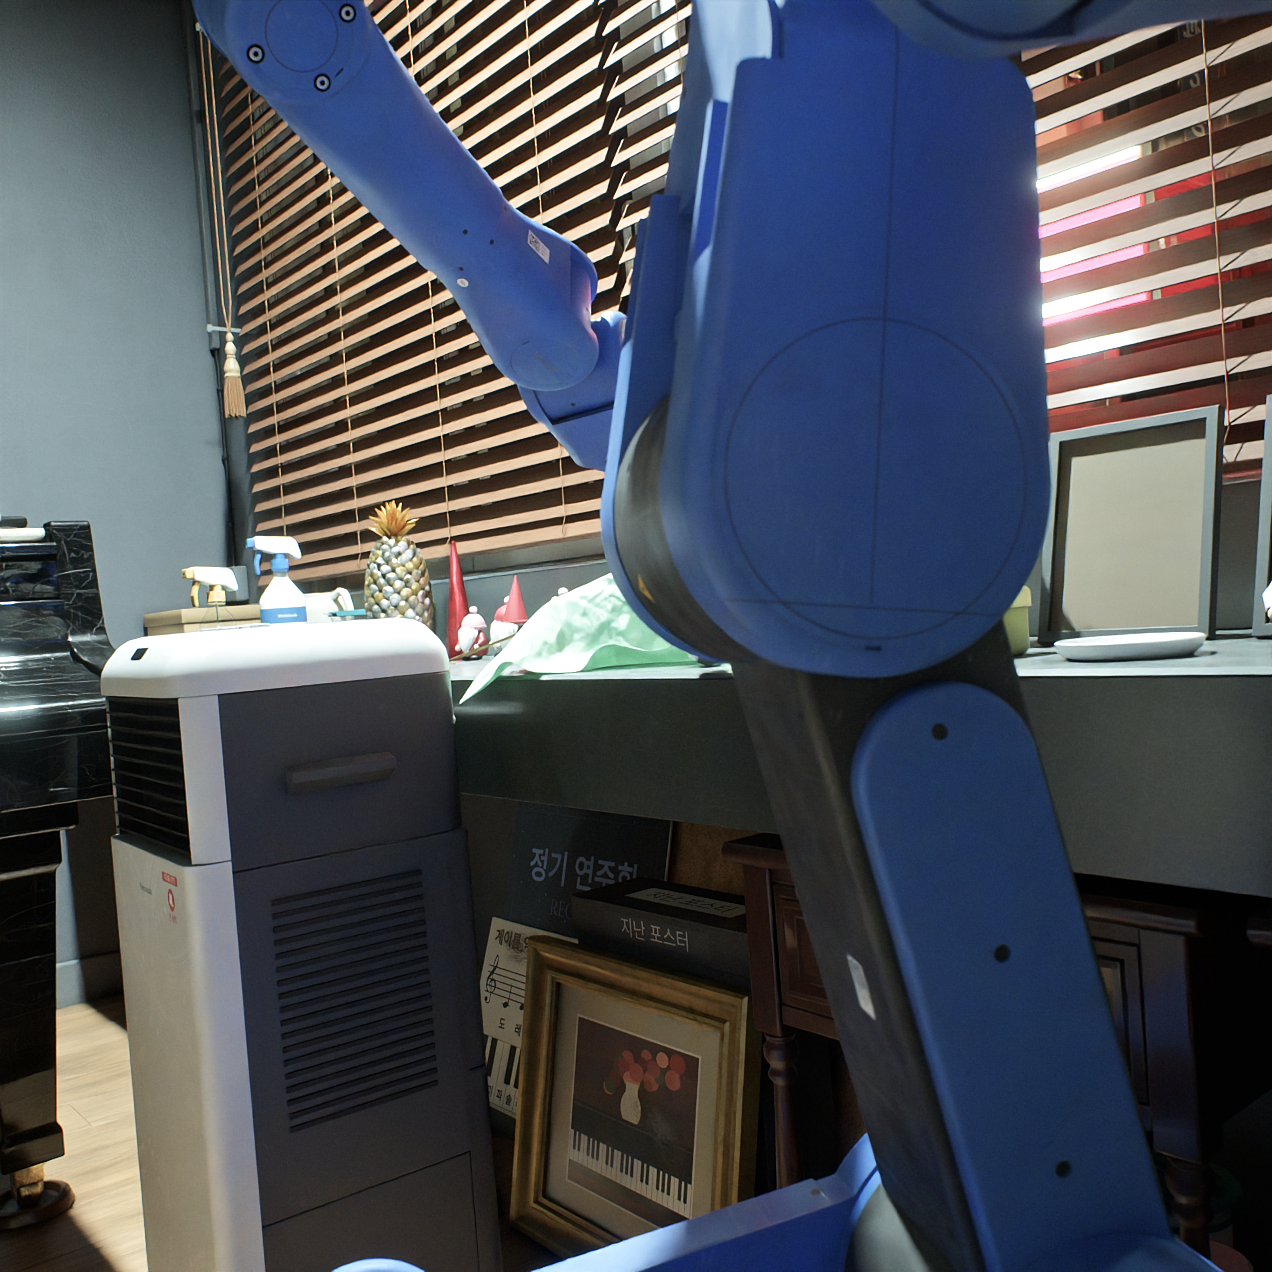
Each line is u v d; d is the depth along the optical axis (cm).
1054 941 53.0
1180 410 116.9
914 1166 56.9
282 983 118.0
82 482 287.2
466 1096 129.7
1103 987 54.9
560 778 129.5
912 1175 57.7
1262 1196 120.6
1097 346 121.8
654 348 61.6
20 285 280.0
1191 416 107.2
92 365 289.4
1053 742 84.3
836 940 58.2
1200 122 112.3
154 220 299.8
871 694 52.5
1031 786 52.8
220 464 308.3
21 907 172.6
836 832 53.1
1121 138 118.9
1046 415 49.4
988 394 48.6
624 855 185.7
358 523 246.1
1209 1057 82.8
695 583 49.2
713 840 173.2
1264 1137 120.0
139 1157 136.0
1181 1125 82.5
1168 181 115.0
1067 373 126.4
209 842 114.7
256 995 116.7
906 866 51.6
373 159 79.9
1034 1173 52.9
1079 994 53.3
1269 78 108.5
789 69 46.9
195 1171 118.3
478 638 197.1
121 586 292.0
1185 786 77.3
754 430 46.7
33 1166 174.8
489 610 217.2
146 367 297.4
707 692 110.9
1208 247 114.2
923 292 48.1
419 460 225.8
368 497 242.1
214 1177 114.7
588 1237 150.6
